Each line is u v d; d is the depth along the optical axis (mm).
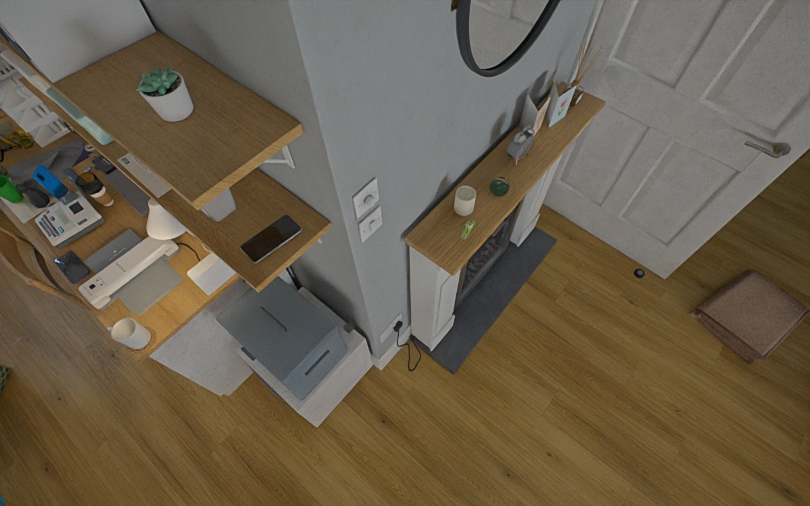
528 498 1885
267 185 1198
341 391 1985
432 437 2013
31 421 2048
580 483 1915
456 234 1396
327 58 718
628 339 2261
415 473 1935
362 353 1910
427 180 1329
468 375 2163
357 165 972
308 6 631
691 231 2105
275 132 826
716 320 2212
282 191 1187
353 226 1119
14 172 1879
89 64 931
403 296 1813
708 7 1471
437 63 996
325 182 973
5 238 1691
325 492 1896
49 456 1970
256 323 1536
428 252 1360
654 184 2075
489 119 1450
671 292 2404
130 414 2065
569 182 2445
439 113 1143
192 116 849
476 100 1281
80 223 1657
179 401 2097
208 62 941
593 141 2150
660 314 2335
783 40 1394
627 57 1768
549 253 2535
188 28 887
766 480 1922
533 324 2304
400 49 859
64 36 870
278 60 734
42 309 2347
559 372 2171
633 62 1767
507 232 2280
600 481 1919
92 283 1521
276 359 1469
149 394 2114
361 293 1440
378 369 2178
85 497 1885
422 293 1703
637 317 2326
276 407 2082
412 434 2020
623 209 2306
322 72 727
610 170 2196
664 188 2052
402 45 857
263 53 752
